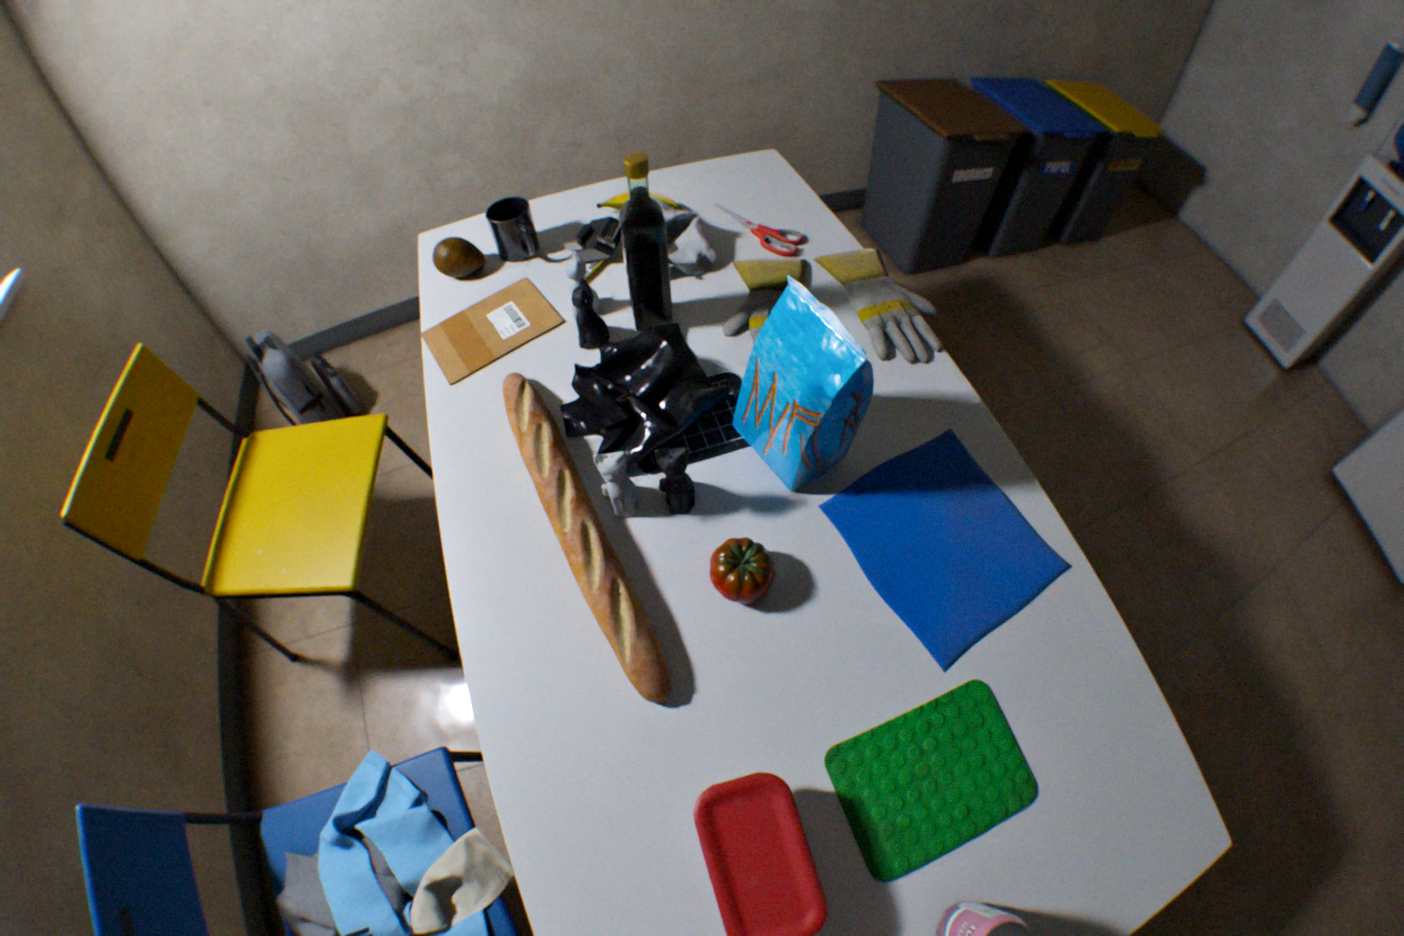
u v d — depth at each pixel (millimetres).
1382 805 959
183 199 1219
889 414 819
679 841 541
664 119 1686
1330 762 1071
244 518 1031
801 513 739
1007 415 1720
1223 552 1452
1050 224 2048
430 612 1406
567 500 701
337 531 1019
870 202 2078
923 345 872
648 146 1751
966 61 1786
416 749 1224
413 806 767
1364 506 1430
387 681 1307
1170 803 523
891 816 546
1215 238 2250
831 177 2100
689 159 1844
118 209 1089
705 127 1758
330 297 1732
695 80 1603
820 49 1624
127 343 1112
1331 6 1161
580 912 499
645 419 746
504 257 995
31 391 756
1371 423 1683
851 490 754
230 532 1014
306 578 967
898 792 559
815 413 629
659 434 739
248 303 1594
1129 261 2179
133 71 878
